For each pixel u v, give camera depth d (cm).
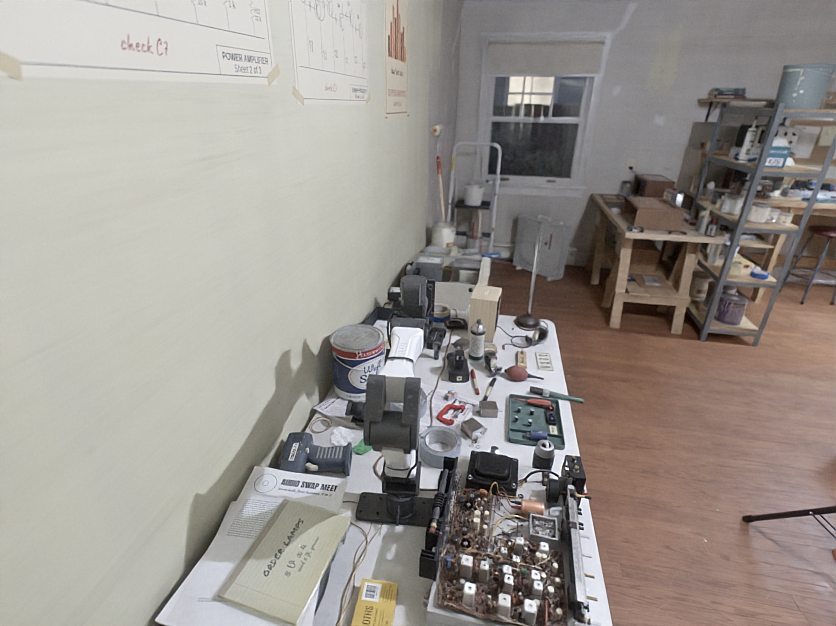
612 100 397.4
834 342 322.8
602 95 397.3
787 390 268.0
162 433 71.7
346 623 78.9
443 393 140.8
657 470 208.4
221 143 79.3
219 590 75.0
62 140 50.9
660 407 251.4
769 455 218.3
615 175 422.6
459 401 136.3
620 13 370.1
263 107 91.7
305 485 95.4
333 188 134.0
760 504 191.6
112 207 58.3
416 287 94.7
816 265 412.3
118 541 64.8
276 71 95.0
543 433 119.8
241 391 93.9
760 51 362.4
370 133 164.9
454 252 278.9
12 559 49.9
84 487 58.2
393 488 96.5
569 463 101.2
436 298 208.2
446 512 87.5
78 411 56.3
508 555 84.8
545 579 80.6
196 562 84.1
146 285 65.3
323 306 135.3
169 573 76.7
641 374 281.5
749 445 224.5
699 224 302.8
